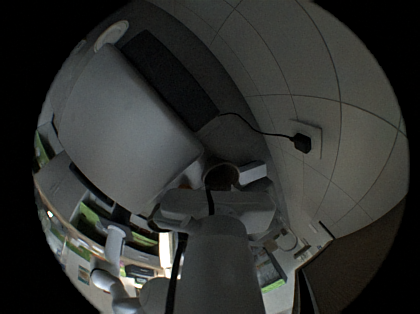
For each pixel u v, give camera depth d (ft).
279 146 1.127
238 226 0.356
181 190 0.647
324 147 0.508
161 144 0.476
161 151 0.492
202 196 0.609
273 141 1.179
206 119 0.566
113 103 0.283
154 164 0.509
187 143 0.518
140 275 2.266
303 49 0.180
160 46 0.265
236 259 0.220
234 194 0.649
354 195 0.348
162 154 0.500
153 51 0.269
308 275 0.454
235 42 0.411
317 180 0.781
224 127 1.118
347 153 0.331
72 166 0.276
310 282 0.305
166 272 10.239
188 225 0.313
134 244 3.754
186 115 0.521
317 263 0.558
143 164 0.486
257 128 1.243
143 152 0.459
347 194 0.425
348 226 0.445
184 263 0.228
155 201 1.282
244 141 1.276
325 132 0.433
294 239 7.031
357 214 0.321
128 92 0.295
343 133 0.304
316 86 0.292
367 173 0.207
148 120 0.400
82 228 1.612
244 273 0.182
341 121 0.280
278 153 1.270
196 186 1.373
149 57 0.282
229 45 0.469
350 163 0.331
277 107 0.702
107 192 0.457
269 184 1.403
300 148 0.634
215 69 0.781
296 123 0.603
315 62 0.191
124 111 0.330
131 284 4.427
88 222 2.082
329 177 0.590
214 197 0.608
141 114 0.374
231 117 1.085
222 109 1.015
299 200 1.535
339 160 0.419
